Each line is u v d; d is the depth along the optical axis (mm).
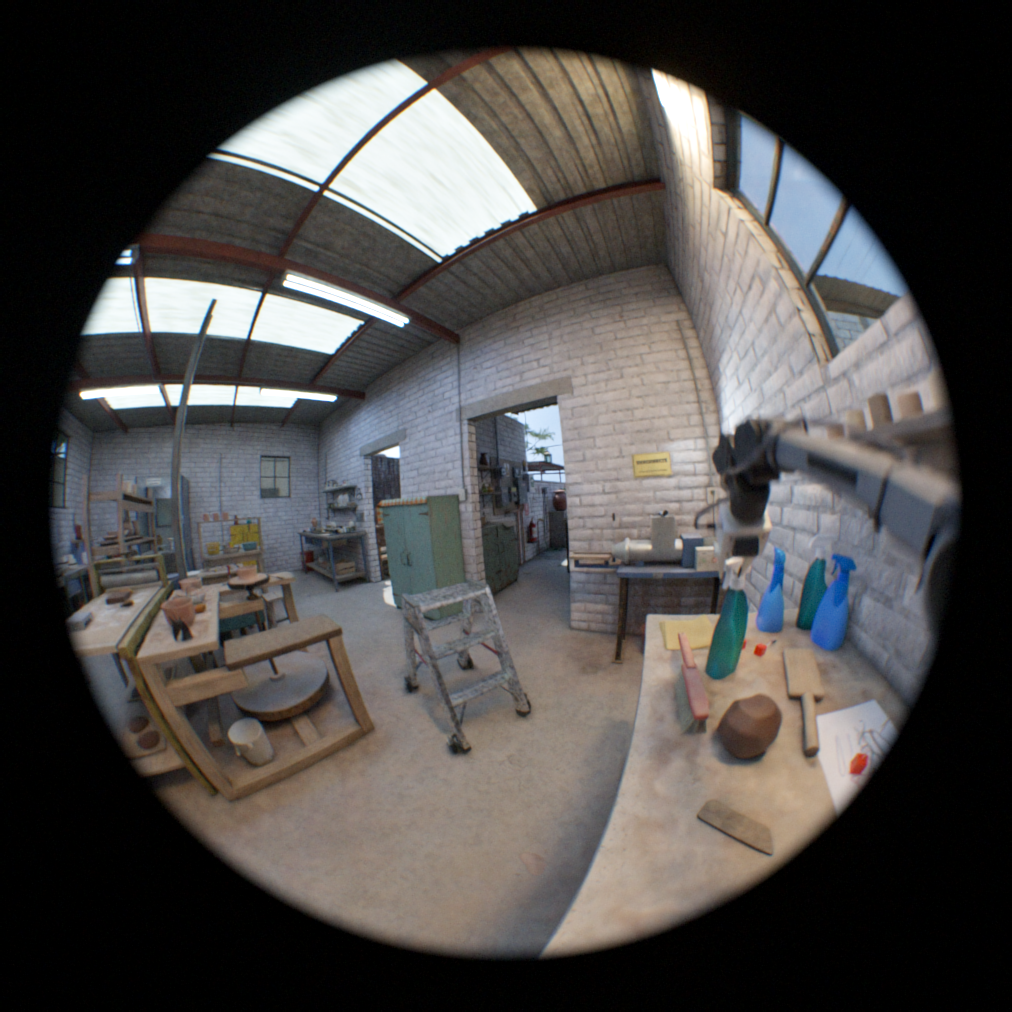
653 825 127
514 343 2275
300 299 1406
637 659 1495
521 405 2311
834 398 301
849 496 77
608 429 1894
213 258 436
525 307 2179
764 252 325
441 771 748
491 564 3092
